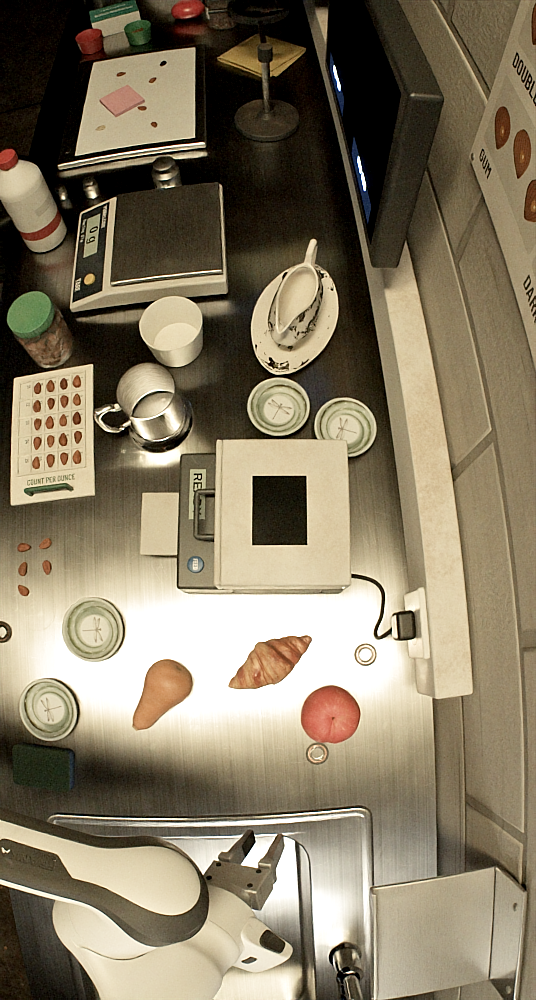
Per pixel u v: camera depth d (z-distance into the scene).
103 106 1.110
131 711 0.876
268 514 0.787
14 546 0.932
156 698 0.824
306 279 0.968
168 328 0.997
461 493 0.703
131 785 0.852
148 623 0.902
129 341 0.998
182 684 0.828
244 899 0.550
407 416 0.737
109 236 0.989
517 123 0.378
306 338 0.982
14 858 0.376
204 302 1.009
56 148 1.112
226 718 0.871
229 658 0.889
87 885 0.388
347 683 0.876
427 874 0.807
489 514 0.612
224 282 0.964
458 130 0.522
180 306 0.952
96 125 1.096
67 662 0.893
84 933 0.420
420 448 0.727
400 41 0.432
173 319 0.988
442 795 0.815
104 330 1.005
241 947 0.493
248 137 1.090
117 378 0.985
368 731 0.860
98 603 0.894
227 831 0.832
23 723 0.874
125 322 1.006
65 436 0.953
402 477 0.789
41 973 0.778
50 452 0.952
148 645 0.895
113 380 0.984
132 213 0.979
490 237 0.509
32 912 0.805
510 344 0.509
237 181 1.067
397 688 0.872
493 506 0.598
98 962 0.417
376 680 0.875
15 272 1.041
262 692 0.877
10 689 0.885
